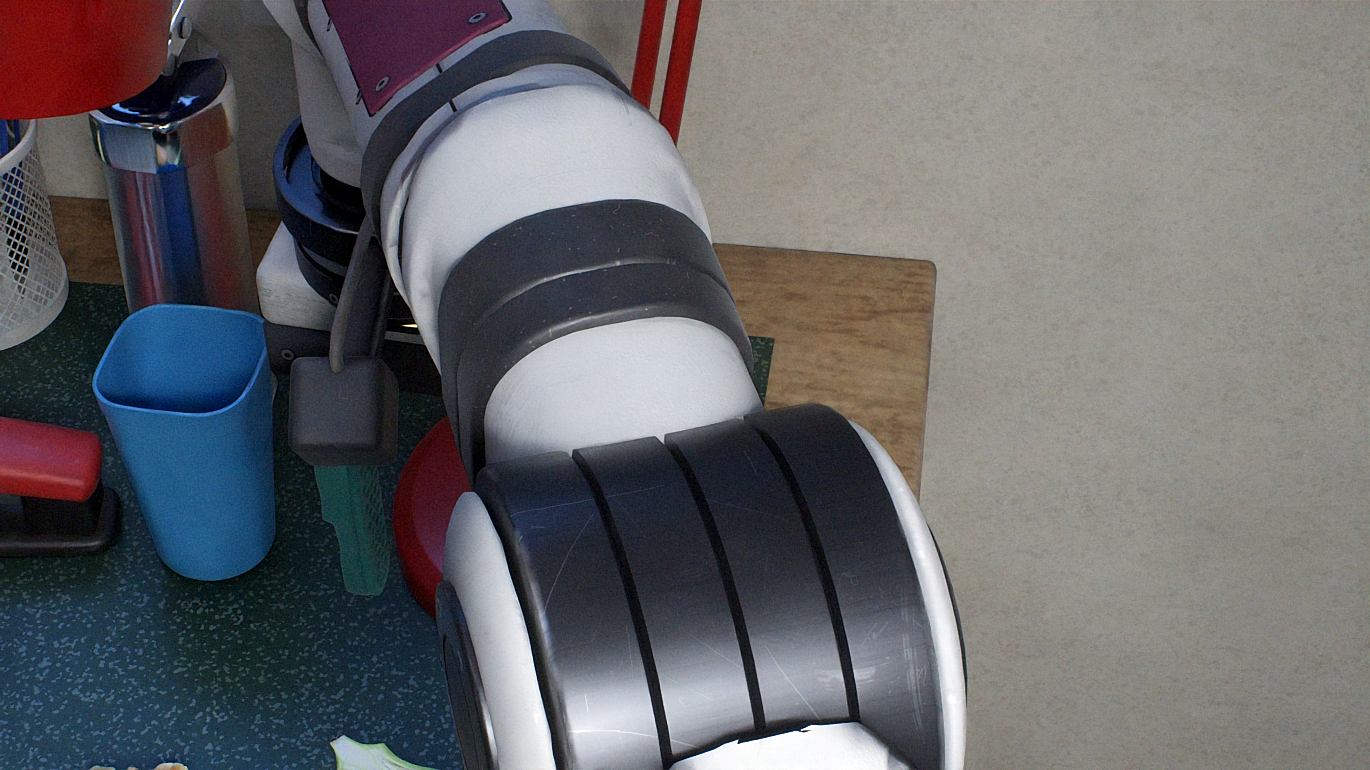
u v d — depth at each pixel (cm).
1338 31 97.8
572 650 30.6
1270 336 109.0
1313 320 108.0
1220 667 124.0
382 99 43.5
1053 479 116.6
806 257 108.1
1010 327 110.7
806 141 105.3
